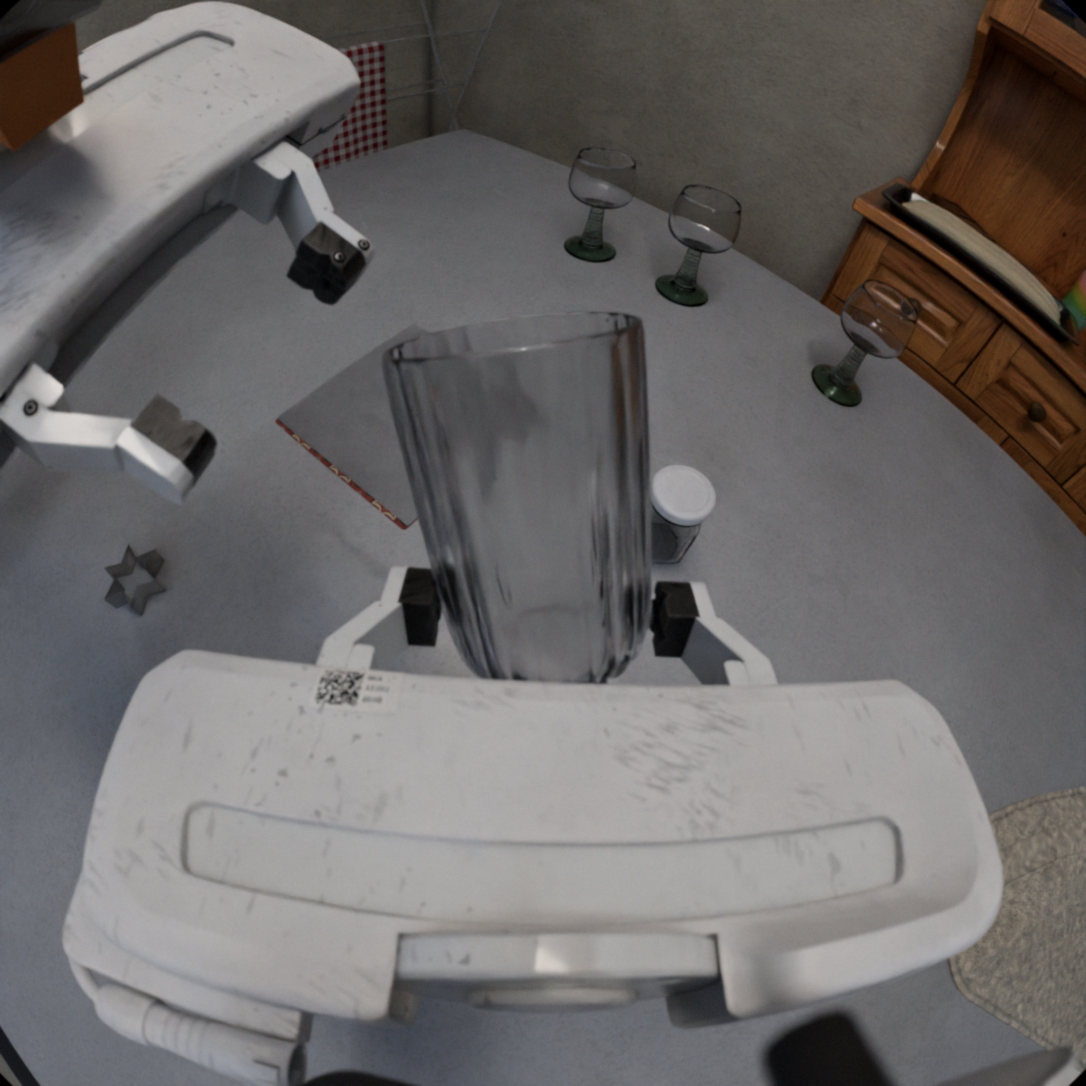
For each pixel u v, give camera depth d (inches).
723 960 2.77
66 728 12.67
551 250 27.07
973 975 10.78
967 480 22.27
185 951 2.45
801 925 2.83
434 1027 10.39
